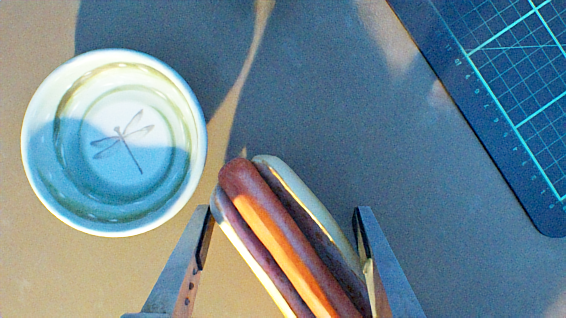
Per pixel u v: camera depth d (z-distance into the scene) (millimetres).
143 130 174
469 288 183
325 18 182
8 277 182
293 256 147
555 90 180
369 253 140
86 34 182
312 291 147
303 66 182
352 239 182
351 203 182
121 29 182
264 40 182
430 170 182
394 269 127
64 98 167
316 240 163
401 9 180
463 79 180
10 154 182
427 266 182
